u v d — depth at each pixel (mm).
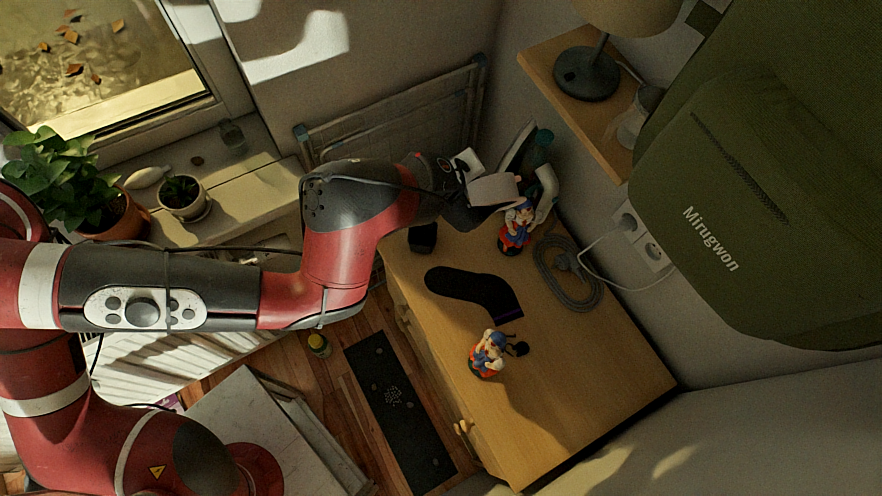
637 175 494
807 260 362
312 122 987
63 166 702
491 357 842
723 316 474
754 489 454
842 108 327
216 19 881
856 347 434
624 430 979
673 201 458
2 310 437
